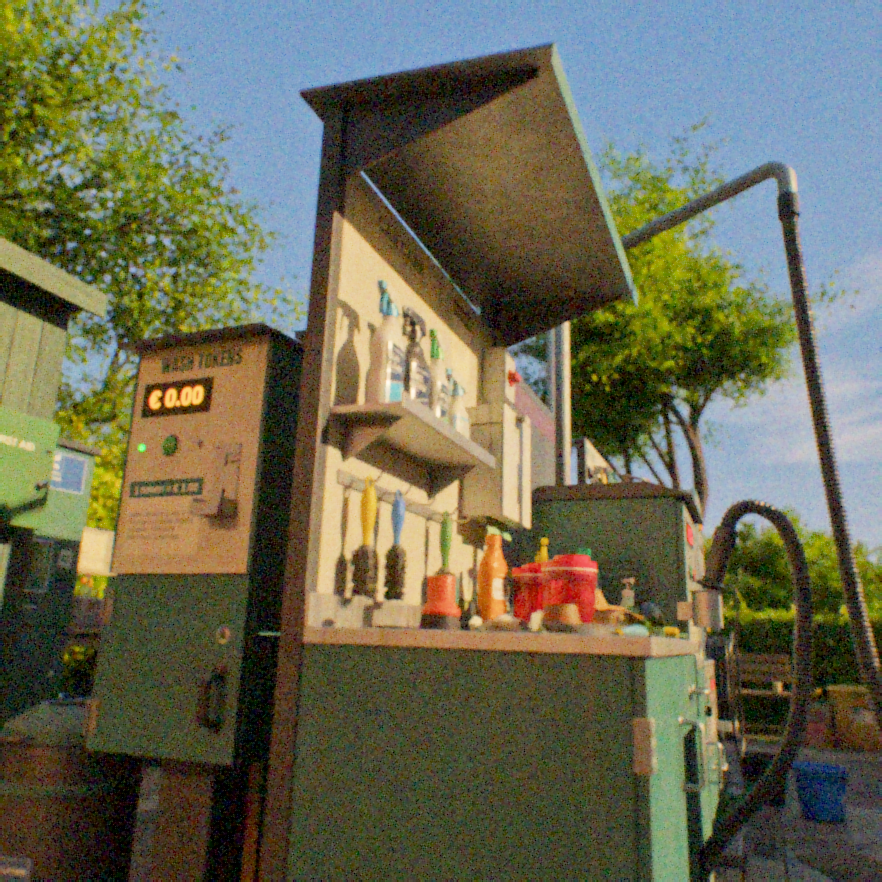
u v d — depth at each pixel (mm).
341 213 1572
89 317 9828
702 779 1471
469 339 2281
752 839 3536
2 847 1555
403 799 1197
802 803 4054
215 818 1519
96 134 9856
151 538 1606
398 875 1171
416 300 1917
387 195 1989
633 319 16105
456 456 1792
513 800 1135
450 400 2098
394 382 1500
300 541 1385
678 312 17483
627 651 1122
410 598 1767
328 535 1439
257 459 1553
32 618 3748
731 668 3323
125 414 8862
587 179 1811
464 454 1769
